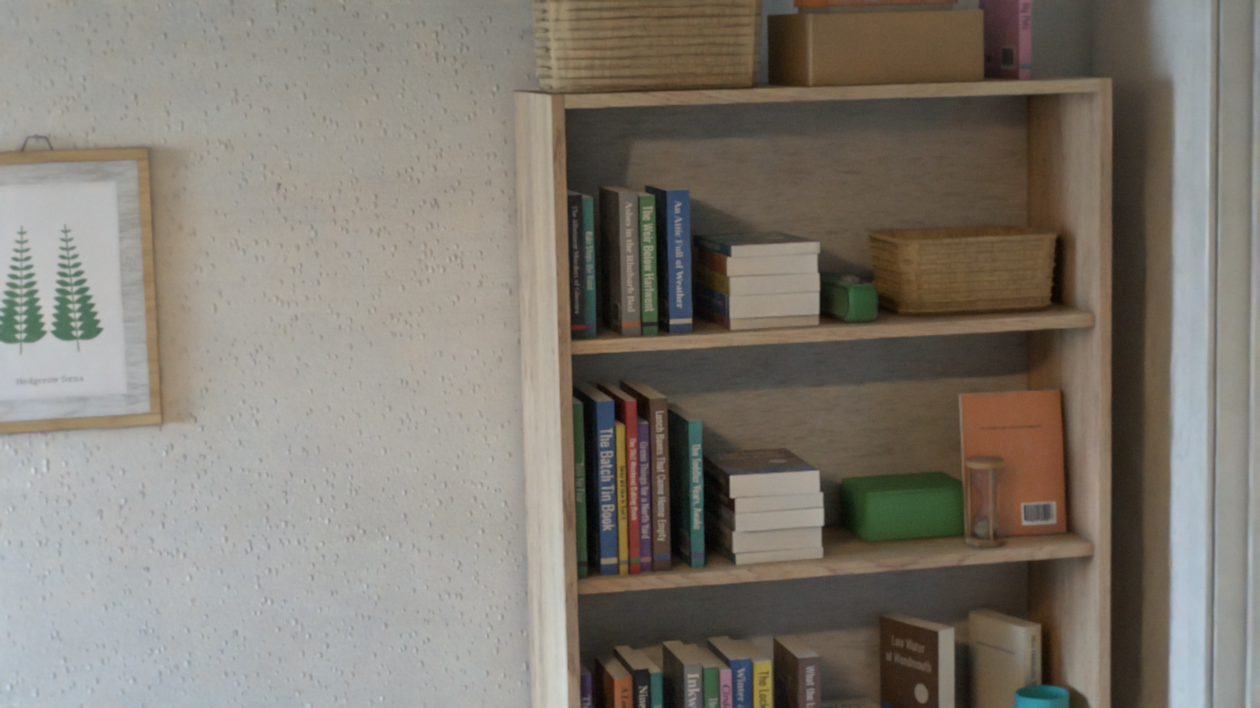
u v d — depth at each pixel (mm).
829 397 3662
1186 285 3443
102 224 3411
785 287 3390
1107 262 3446
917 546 3519
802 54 3368
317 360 3511
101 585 3483
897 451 3698
